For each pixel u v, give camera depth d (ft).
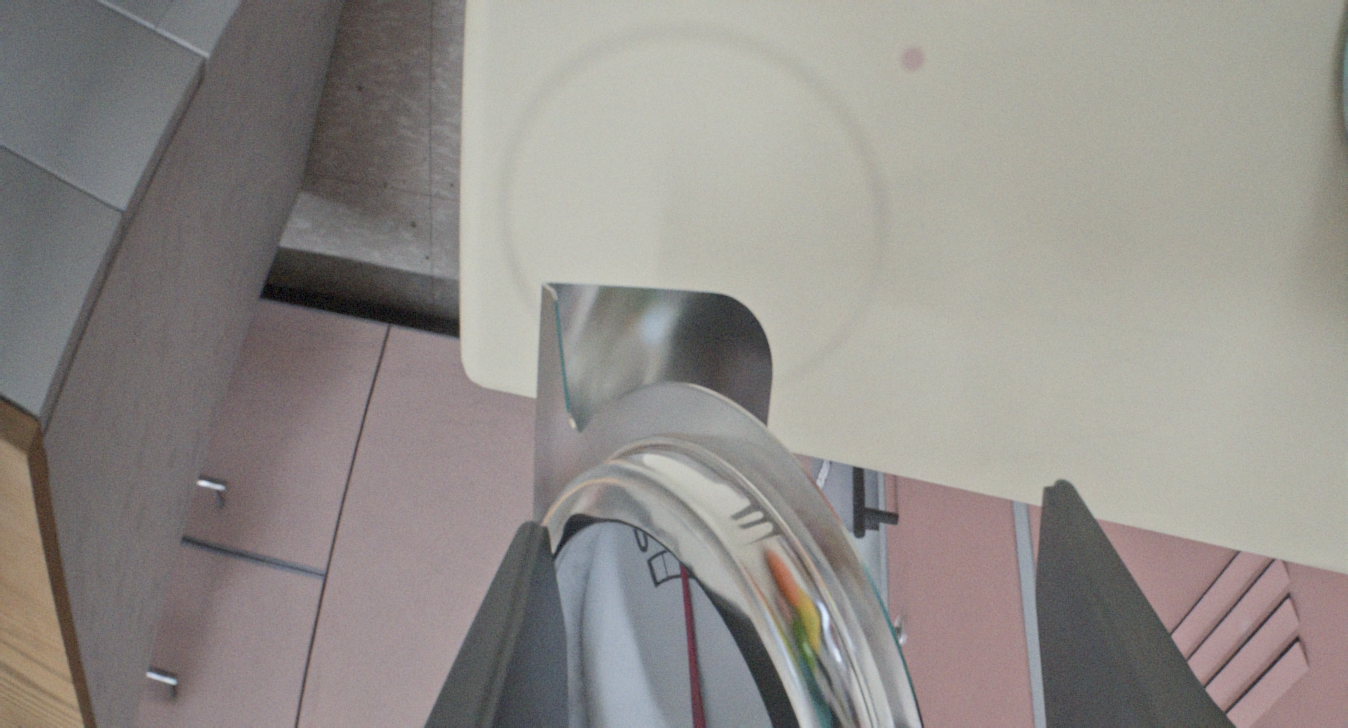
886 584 3.071
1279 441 0.670
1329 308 0.581
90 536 1.708
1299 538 0.755
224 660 3.174
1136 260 0.551
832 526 0.265
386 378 4.014
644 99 0.459
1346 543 0.766
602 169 0.486
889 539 3.096
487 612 0.267
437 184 4.056
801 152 0.490
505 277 0.528
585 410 0.361
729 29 0.437
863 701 0.263
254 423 3.652
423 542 3.752
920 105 0.475
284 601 3.389
